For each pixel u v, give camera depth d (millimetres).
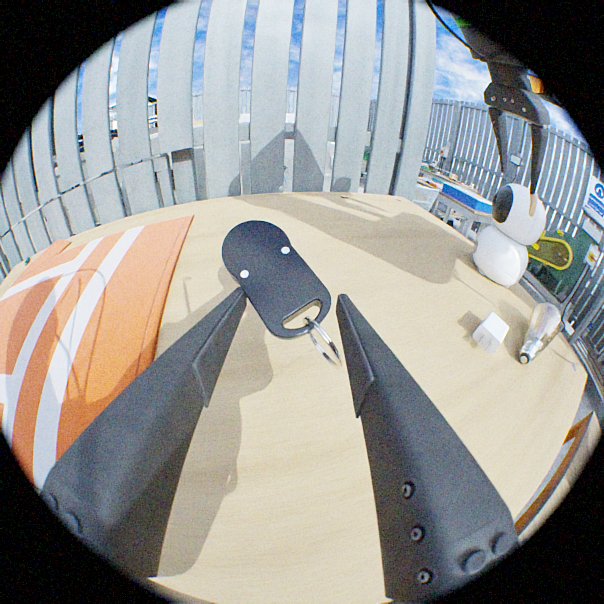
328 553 78
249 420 151
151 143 388
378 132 511
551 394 145
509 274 280
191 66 267
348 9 191
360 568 66
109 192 408
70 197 349
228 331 81
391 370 54
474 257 345
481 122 1762
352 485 117
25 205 247
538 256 1199
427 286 288
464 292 286
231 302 89
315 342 112
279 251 109
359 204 534
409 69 382
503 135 169
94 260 297
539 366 180
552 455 87
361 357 62
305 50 303
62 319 189
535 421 127
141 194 456
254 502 105
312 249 337
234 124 420
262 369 185
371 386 54
